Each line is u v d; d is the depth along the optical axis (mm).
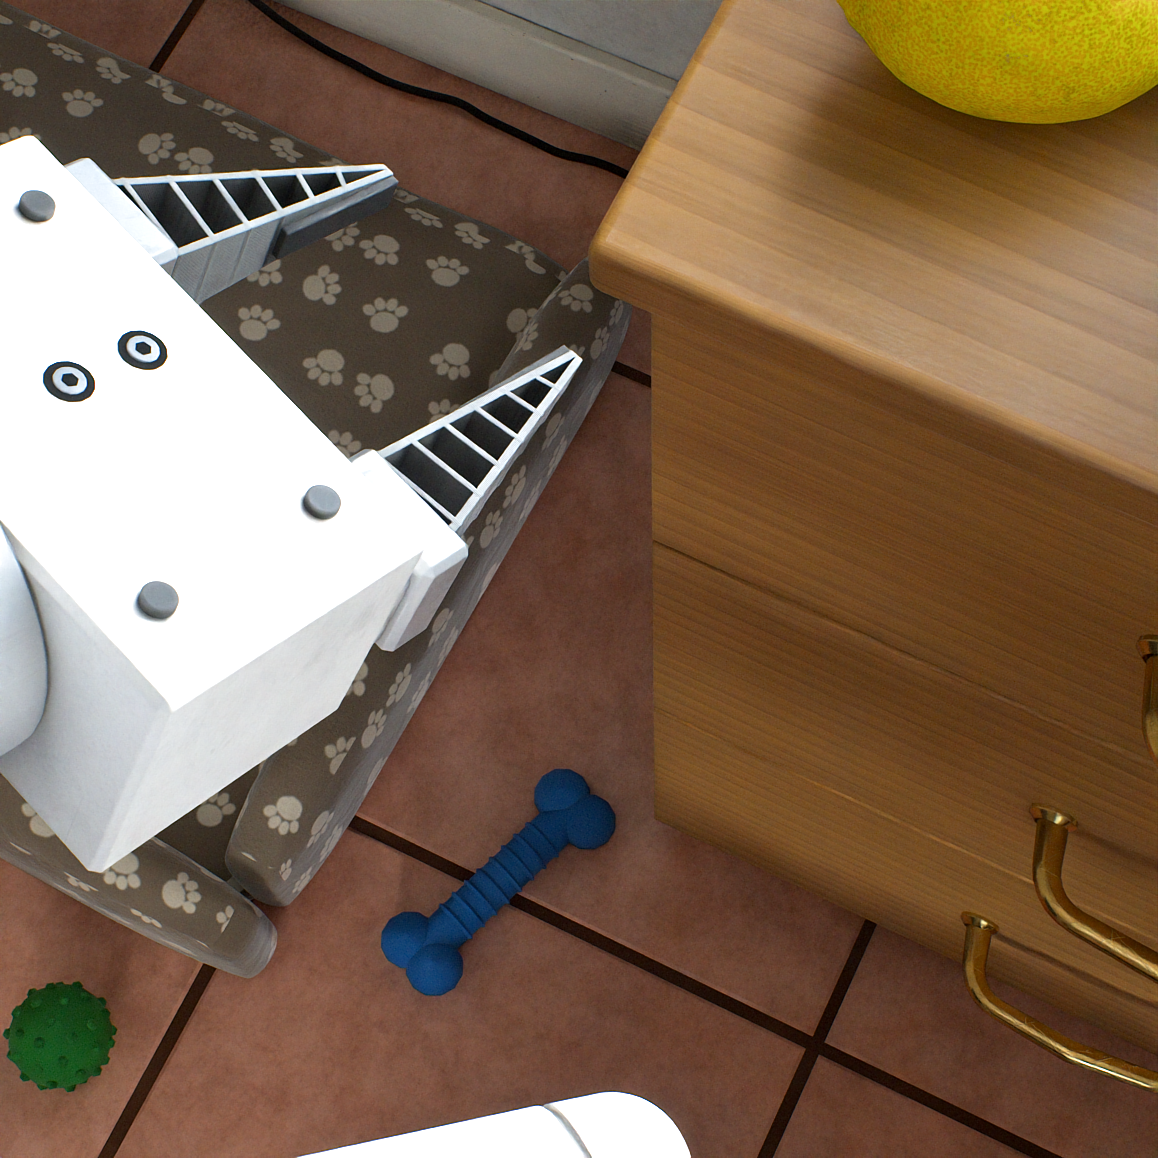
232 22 1505
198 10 1511
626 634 1342
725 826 1162
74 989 1233
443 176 1458
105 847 348
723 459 720
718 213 601
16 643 322
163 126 1415
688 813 1175
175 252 388
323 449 356
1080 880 952
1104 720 770
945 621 756
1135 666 714
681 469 744
